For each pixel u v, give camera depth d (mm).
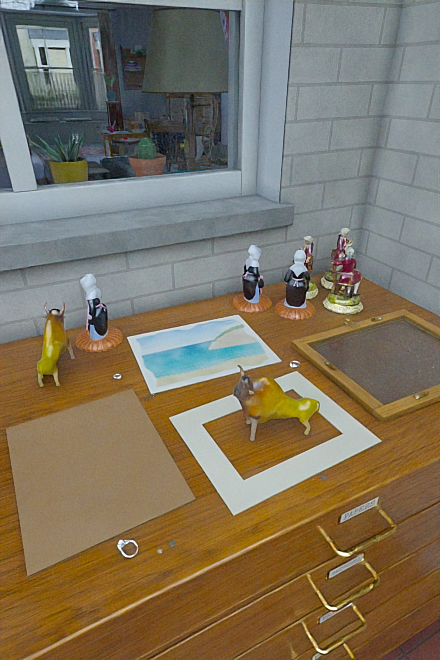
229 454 680
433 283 1121
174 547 548
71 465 659
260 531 566
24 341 972
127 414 757
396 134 1121
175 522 578
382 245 1245
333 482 634
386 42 1059
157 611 556
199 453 679
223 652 696
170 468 653
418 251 1140
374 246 1274
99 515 585
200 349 936
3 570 526
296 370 872
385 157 1168
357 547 662
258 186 1211
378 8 1011
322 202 1193
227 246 1121
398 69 1077
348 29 1001
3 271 906
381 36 1046
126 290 1050
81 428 727
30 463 663
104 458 670
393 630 1058
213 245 1101
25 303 957
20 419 752
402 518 780
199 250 1090
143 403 786
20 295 944
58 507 596
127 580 514
